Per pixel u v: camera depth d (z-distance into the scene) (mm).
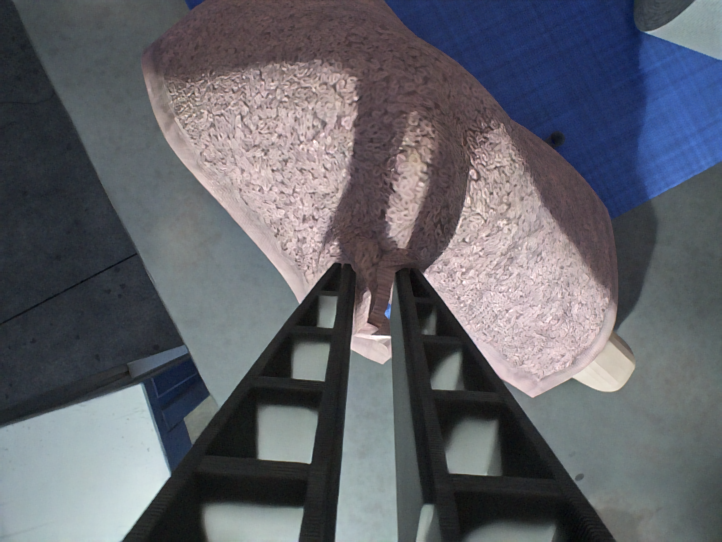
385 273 100
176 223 235
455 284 132
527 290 154
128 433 312
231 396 58
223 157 133
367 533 235
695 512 241
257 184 130
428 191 96
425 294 95
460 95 107
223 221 235
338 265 104
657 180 241
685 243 243
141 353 1068
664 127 242
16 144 1066
